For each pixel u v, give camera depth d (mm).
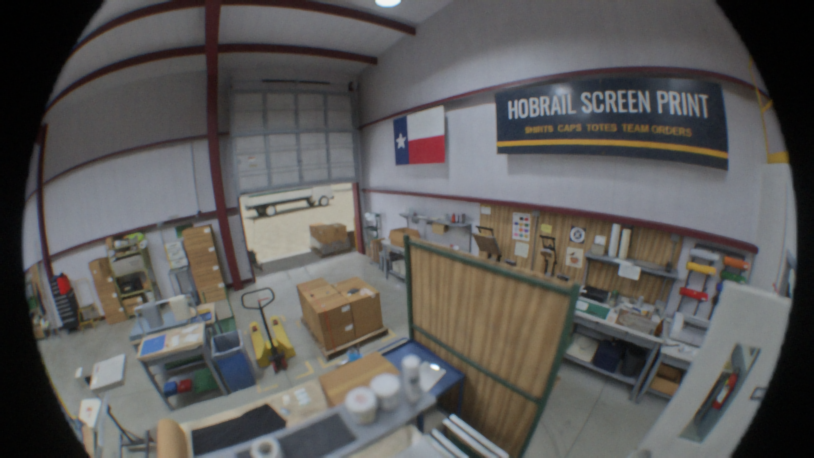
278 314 4270
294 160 5661
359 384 1408
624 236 2349
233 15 2698
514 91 3000
